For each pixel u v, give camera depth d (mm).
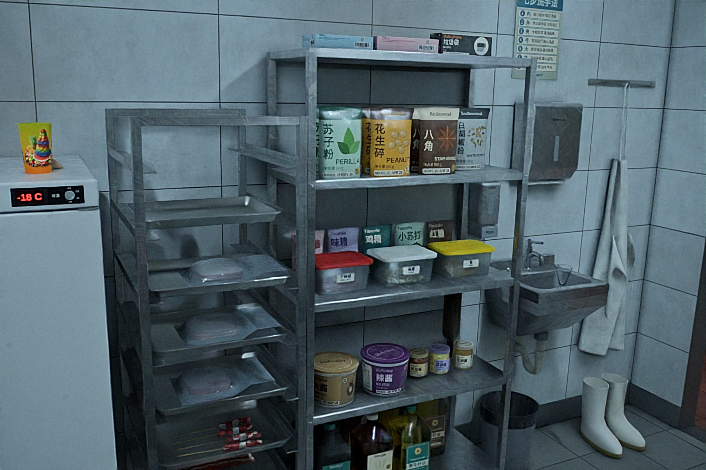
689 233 3246
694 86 3155
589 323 3321
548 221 3135
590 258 3309
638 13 3119
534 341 3257
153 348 1816
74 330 1640
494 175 2428
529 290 2766
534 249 3132
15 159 1981
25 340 1593
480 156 2500
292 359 2683
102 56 2143
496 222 2877
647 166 3356
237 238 2474
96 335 1666
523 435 2902
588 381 3289
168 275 2002
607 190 3265
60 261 1592
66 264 1600
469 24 2724
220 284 1828
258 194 2475
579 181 3170
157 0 2181
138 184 1657
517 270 2567
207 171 2373
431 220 2840
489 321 3101
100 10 2112
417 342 2942
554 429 3368
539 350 3013
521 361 3246
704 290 3240
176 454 1984
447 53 2307
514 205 3024
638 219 3406
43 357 1620
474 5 2715
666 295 3393
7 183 1513
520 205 2509
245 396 1933
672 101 3272
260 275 2024
